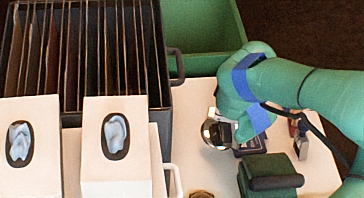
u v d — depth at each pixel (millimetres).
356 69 3120
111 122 1196
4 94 1417
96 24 1724
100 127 1221
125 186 1137
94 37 1744
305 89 1074
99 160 1163
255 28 3341
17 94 1417
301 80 1094
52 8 1642
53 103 1281
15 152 1169
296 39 3280
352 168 1024
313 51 3214
